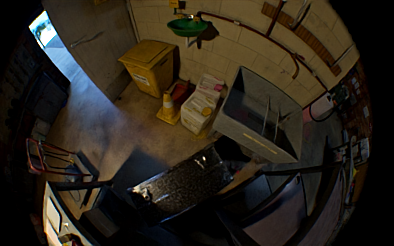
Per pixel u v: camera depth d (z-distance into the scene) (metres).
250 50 0.735
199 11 0.612
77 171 0.965
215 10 0.575
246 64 0.877
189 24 0.711
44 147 1.174
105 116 1.401
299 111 0.764
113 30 0.835
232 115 1.007
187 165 0.819
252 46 0.693
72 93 1.600
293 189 0.477
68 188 0.471
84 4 0.326
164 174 0.780
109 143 1.270
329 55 0.216
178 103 1.459
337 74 0.232
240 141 0.881
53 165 1.081
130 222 0.799
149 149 1.255
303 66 0.498
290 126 0.851
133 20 0.923
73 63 2.039
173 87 1.550
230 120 0.696
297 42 0.397
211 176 0.794
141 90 1.527
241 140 0.854
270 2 0.291
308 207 0.821
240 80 1.003
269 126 0.968
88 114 1.418
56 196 0.297
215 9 0.566
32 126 0.966
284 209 0.434
